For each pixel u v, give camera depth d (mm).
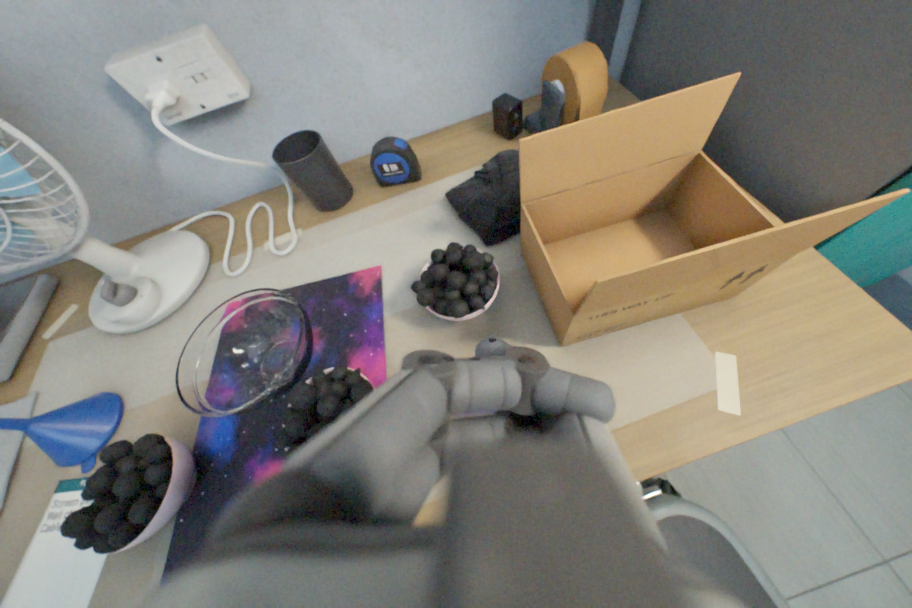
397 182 478
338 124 489
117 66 336
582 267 362
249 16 359
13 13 307
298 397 265
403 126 524
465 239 414
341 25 391
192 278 441
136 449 276
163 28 346
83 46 339
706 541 639
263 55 392
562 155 275
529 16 446
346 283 407
